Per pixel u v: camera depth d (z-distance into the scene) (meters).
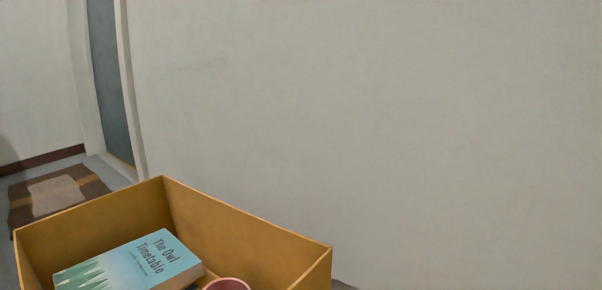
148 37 0.585
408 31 0.246
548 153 0.190
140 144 0.751
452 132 0.245
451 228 0.267
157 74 0.593
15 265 0.513
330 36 0.302
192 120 0.537
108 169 1.180
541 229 0.204
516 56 0.190
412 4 0.235
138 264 0.429
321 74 0.324
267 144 0.415
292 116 0.370
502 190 0.224
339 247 0.377
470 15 0.205
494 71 0.206
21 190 0.927
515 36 0.186
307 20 0.315
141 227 0.549
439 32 0.228
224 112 0.463
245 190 0.482
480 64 0.212
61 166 1.238
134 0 0.598
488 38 0.201
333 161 0.347
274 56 0.362
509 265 0.231
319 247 0.342
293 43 0.337
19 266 0.267
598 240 0.165
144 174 0.775
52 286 0.398
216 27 0.422
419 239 0.295
